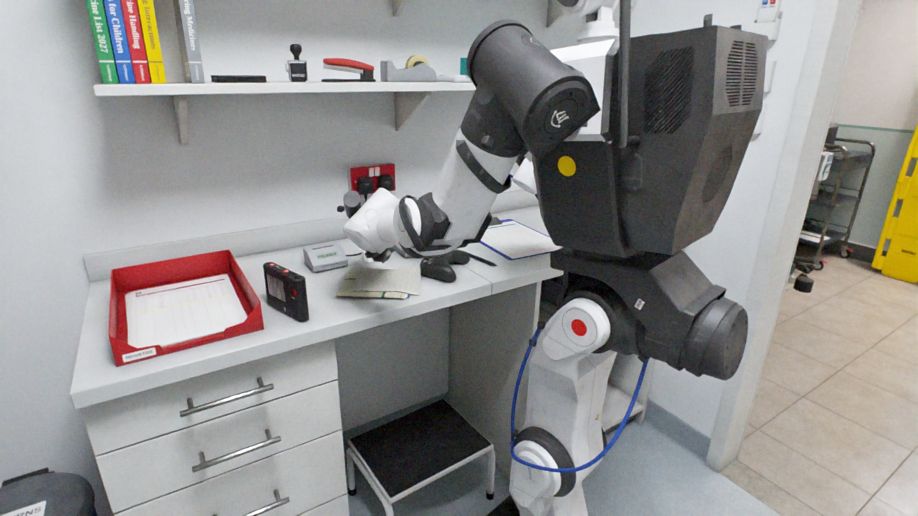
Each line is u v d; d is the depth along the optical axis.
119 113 1.124
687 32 0.562
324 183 1.441
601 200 0.680
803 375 2.308
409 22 1.433
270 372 0.991
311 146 1.387
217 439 0.971
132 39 0.941
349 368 1.685
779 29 1.338
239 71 1.232
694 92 0.571
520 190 1.849
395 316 1.081
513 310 1.492
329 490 1.166
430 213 0.701
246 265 1.294
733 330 0.675
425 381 1.896
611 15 0.728
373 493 1.636
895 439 1.900
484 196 0.671
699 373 0.740
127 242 1.211
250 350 0.922
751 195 1.482
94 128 1.107
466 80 1.373
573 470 0.841
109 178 1.151
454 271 1.203
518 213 1.801
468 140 0.627
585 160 0.671
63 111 1.068
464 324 1.765
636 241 0.686
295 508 1.127
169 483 0.944
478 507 1.589
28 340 1.158
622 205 0.672
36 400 1.204
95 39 0.911
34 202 1.087
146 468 0.911
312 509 1.157
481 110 0.600
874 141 3.572
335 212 1.487
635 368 1.939
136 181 1.182
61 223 1.126
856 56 3.575
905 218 3.353
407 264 1.317
